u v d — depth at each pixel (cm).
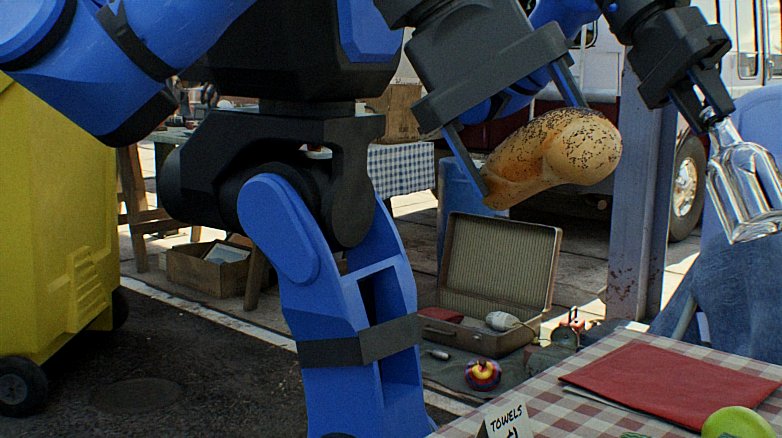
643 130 307.2
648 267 340.1
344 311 86.2
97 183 292.6
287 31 80.5
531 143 53.2
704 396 89.9
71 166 267.9
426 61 53.8
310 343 92.1
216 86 89.9
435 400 262.3
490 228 346.7
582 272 426.7
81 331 292.5
